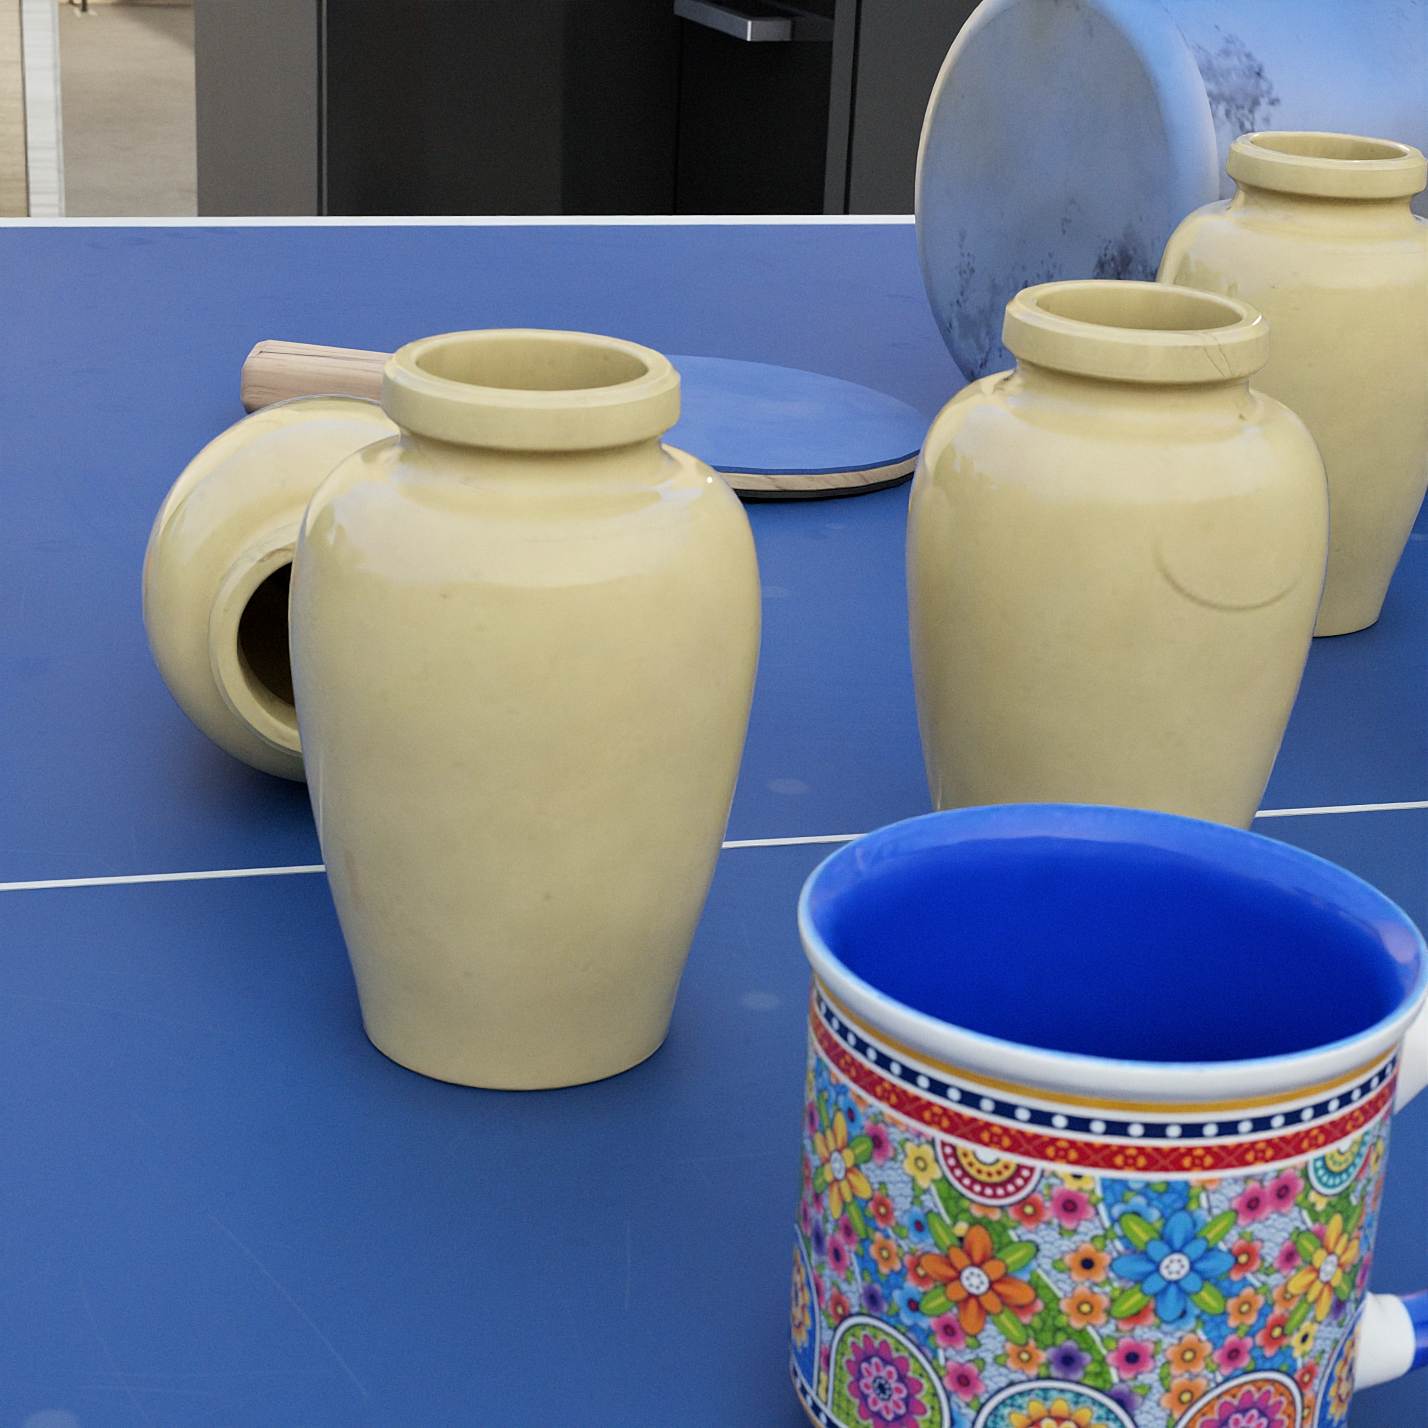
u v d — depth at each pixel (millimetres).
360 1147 547
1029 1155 403
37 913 637
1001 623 607
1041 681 608
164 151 5778
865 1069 419
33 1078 566
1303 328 809
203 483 677
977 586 609
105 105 6268
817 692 793
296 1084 569
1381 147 848
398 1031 573
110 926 633
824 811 713
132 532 900
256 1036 587
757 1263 514
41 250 1280
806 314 1231
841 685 799
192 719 691
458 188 2311
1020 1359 415
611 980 562
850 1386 436
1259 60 952
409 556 525
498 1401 471
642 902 555
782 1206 533
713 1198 535
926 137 1050
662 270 1301
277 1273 504
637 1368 482
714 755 552
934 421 633
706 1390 477
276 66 2373
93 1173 533
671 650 533
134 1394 468
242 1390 471
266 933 633
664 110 2354
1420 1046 442
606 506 533
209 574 672
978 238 1030
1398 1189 550
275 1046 583
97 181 5450
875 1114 418
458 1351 484
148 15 7655
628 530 529
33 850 669
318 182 2287
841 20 2068
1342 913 455
